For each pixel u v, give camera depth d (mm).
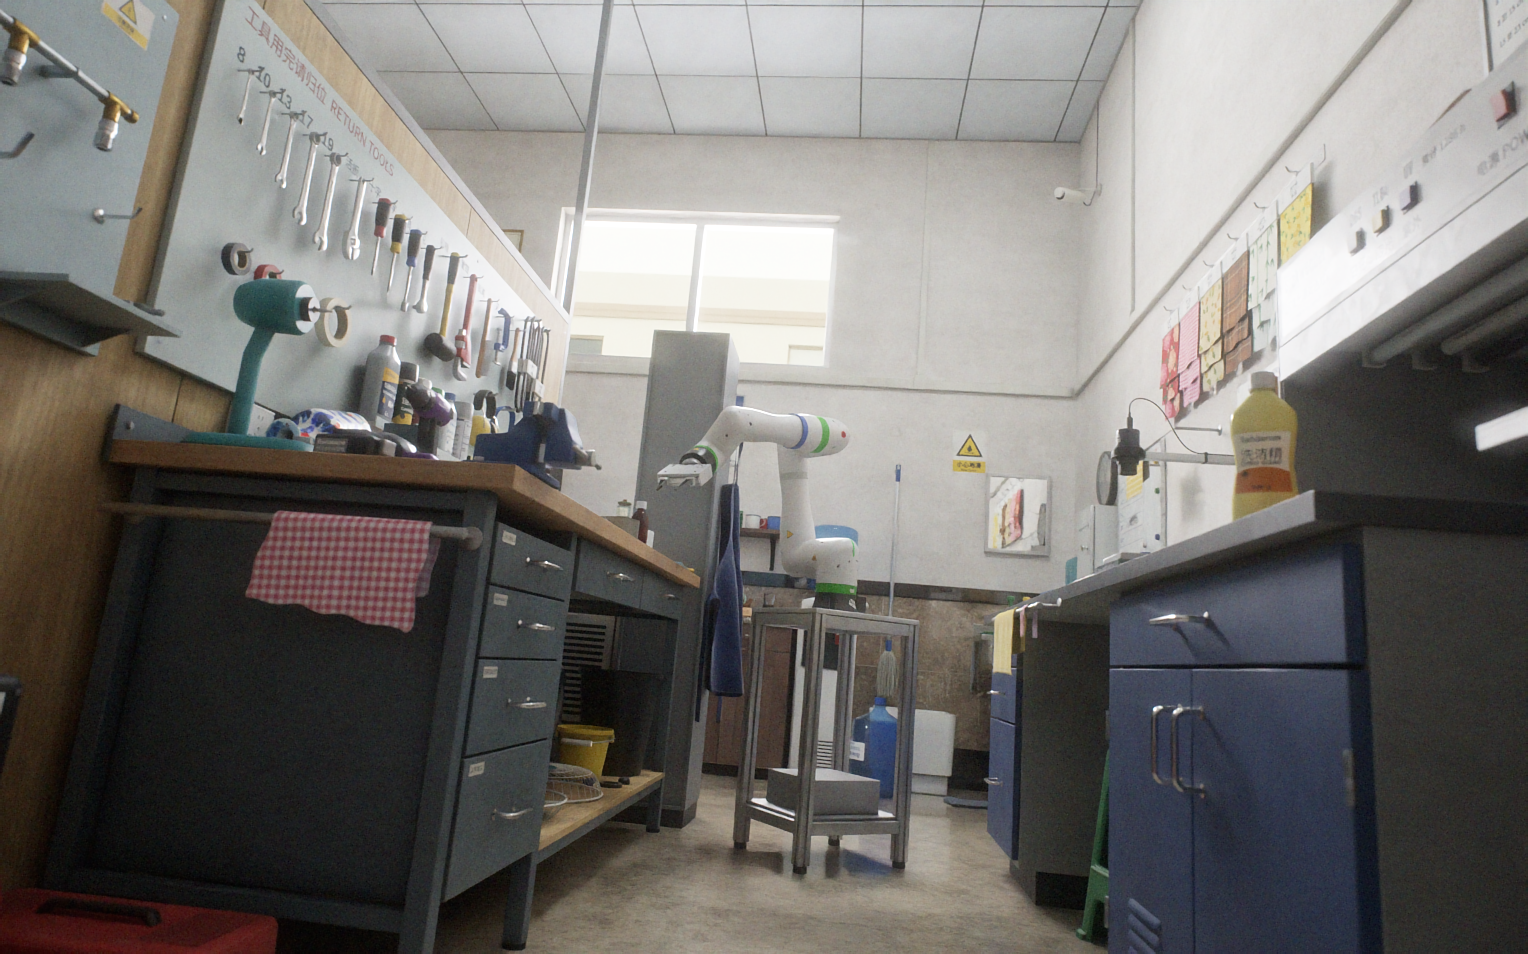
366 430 1592
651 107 5826
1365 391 1630
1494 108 1108
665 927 2046
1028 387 5477
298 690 1520
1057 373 5506
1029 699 2651
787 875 2649
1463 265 1301
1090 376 5059
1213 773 1206
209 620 1562
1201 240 3461
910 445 5503
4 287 1343
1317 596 965
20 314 1388
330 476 1521
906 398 5567
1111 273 4839
